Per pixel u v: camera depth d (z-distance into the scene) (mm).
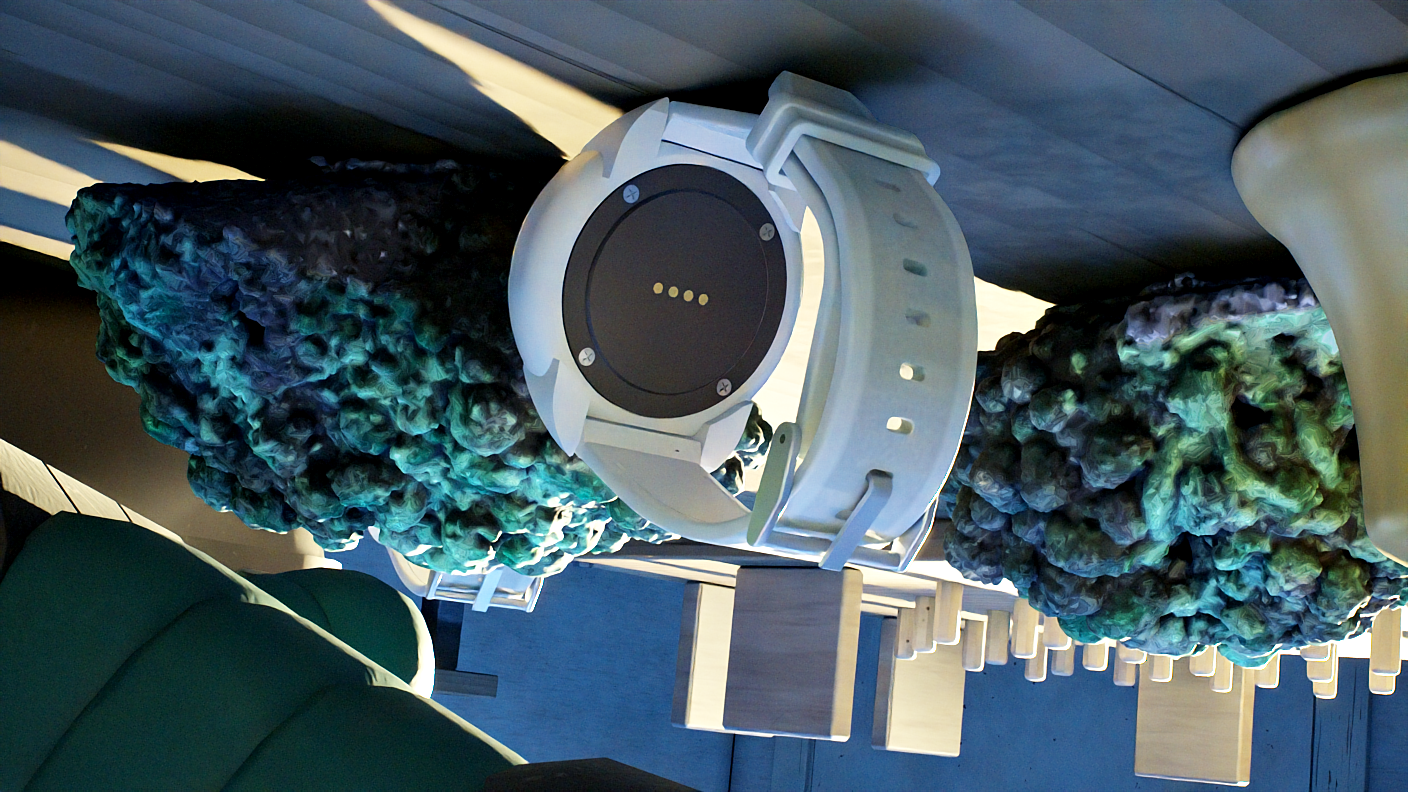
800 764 3500
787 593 771
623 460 274
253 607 77
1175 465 319
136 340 304
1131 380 322
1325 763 2808
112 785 71
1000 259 345
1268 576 323
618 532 338
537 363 275
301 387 301
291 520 318
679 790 71
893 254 236
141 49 279
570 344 274
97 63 287
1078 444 328
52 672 74
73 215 307
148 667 73
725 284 284
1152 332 318
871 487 235
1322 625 327
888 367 233
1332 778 2796
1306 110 247
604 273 274
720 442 289
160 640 74
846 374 229
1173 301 317
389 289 294
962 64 252
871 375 231
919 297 237
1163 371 318
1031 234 327
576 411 275
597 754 3405
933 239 242
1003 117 271
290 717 72
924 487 240
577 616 3390
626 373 279
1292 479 312
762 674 772
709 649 886
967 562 352
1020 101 264
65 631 75
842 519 240
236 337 298
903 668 981
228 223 288
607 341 276
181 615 76
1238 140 270
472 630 3228
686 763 3555
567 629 3372
